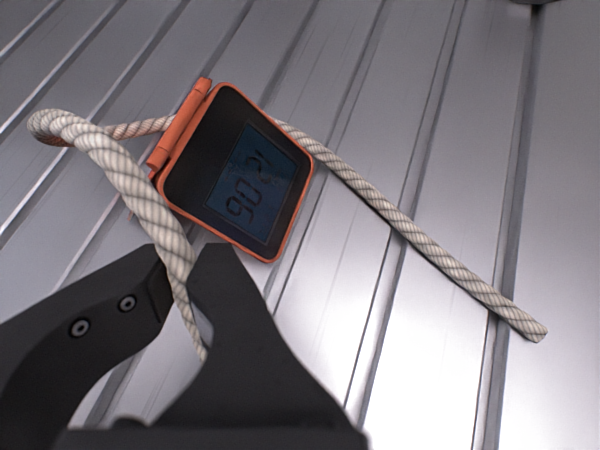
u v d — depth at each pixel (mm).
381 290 194
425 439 153
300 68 258
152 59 272
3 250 207
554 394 157
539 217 195
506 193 216
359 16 279
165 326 181
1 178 230
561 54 247
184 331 180
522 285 179
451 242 191
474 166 212
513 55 250
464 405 158
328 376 166
